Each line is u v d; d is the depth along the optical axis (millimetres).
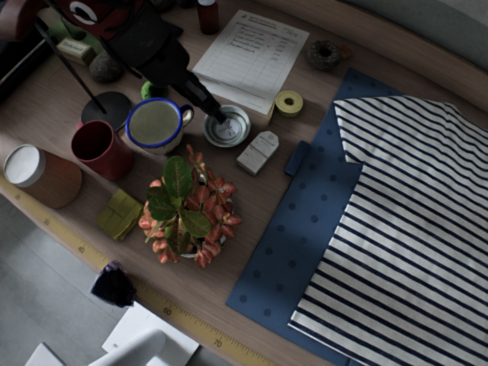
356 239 452
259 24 647
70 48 571
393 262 438
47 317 1171
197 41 622
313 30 646
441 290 420
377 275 430
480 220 466
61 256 1282
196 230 292
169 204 288
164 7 641
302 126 541
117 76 568
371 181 492
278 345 399
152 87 535
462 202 479
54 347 1123
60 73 587
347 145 515
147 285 428
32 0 279
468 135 537
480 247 447
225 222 335
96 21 247
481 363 372
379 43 597
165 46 333
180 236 283
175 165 313
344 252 444
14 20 270
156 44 318
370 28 577
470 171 503
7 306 1176
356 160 507
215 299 423
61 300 1204
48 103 555
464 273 430
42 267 1257
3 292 1199
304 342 397
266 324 406
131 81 576
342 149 518
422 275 429
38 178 390
